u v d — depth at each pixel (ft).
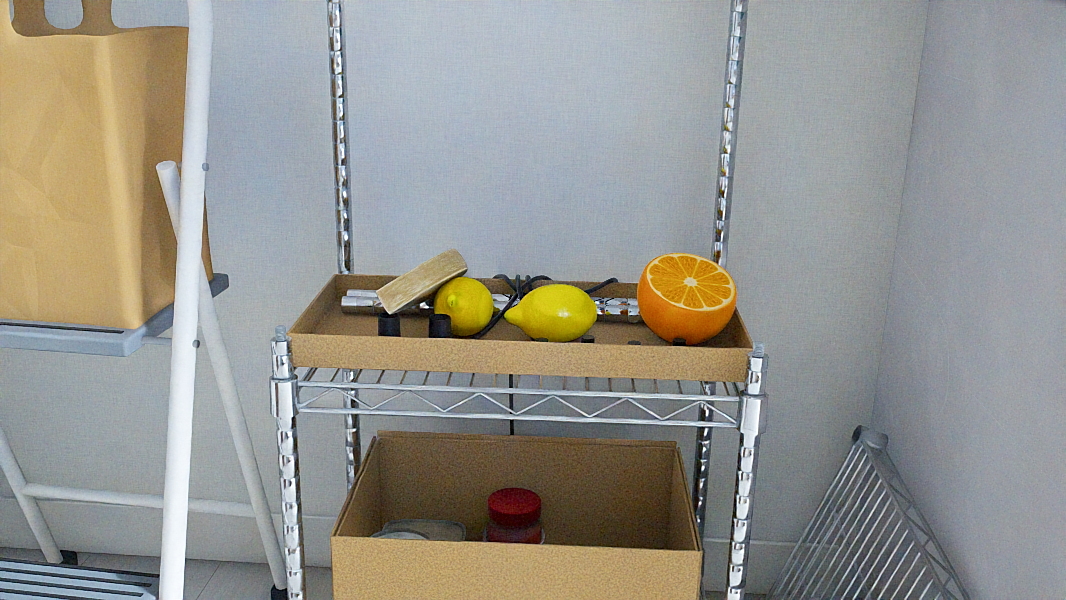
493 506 3.797
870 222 3.985
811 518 4.133
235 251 4.231
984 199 3.086
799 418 4.268
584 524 4.070
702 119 3.911
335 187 3.748
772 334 4.161
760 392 2.966
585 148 3.982
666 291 3.256
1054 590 2.513
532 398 4.335
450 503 4.067
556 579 3.258
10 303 3.212
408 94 3.970
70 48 2.923
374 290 3.668
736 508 3.099
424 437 3.992
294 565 3.219
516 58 3.894
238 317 4.324
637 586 3.254
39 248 3.138
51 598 3.129
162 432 4.528
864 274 4.052
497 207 4.084
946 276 3.395
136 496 4.152
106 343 3.073
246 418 4.473
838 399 4.228
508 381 4.319
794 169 3.944
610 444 3.967
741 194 3.990
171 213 3.218
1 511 4.695
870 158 3.908
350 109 4.006
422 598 3.303
